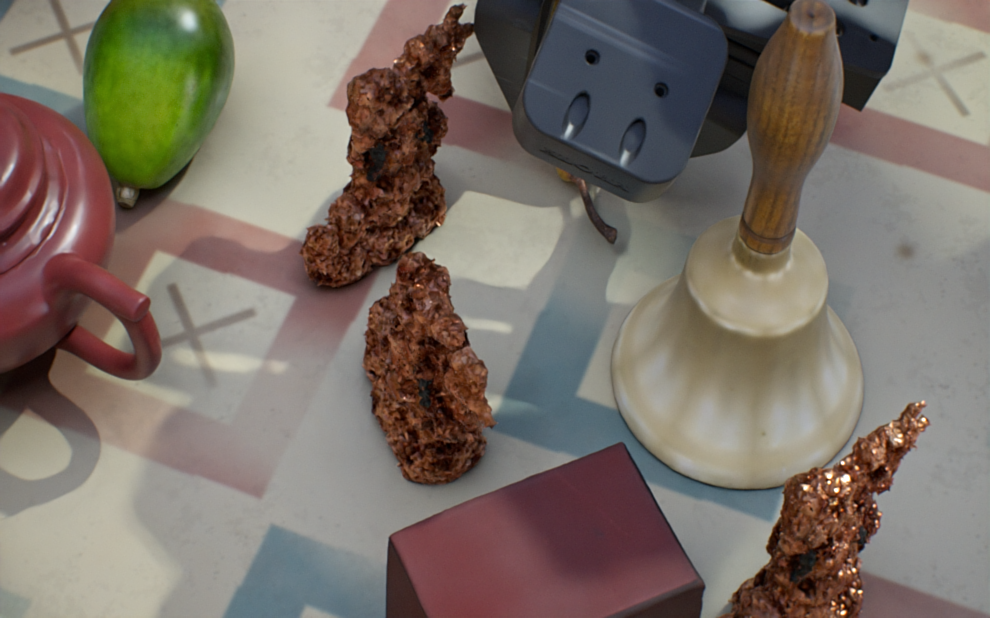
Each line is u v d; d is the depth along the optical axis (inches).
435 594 23.26
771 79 22.85
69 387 27.18
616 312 28.01
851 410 26.87
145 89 27.81
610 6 22.30
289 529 26.06
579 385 27.35
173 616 25.34
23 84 30.12
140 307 25.00
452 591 23.29
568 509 23.92
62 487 26.33
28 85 30.11
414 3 31.13
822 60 22.55
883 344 27.80
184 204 28.92
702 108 22.24
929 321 28.02
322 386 27.27
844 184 29.33
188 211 28.85
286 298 28.05
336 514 26.19
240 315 27.88
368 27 30.84
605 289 28.22
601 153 22.07
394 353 25.49
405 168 27.44
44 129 26.86
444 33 27.09
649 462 26.70
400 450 26.40
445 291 24.83
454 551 23.58
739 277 25.40
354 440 26.81
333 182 29.18
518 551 23.59
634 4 22.33
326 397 27.17
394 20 30.93
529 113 22.06
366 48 30.60
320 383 27.29
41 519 26.06
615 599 23.27
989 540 26.12
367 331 27.18
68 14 30.91
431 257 28.48
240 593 25.54
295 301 28.02
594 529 23.78
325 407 27.09
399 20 30.93
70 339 26.58
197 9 28.15
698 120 22.22
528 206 29.00
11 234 25.61
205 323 27.80
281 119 29.81
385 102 26.60
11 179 25.41
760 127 23.34
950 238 28.83
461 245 28.60
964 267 28.55
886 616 25.50
